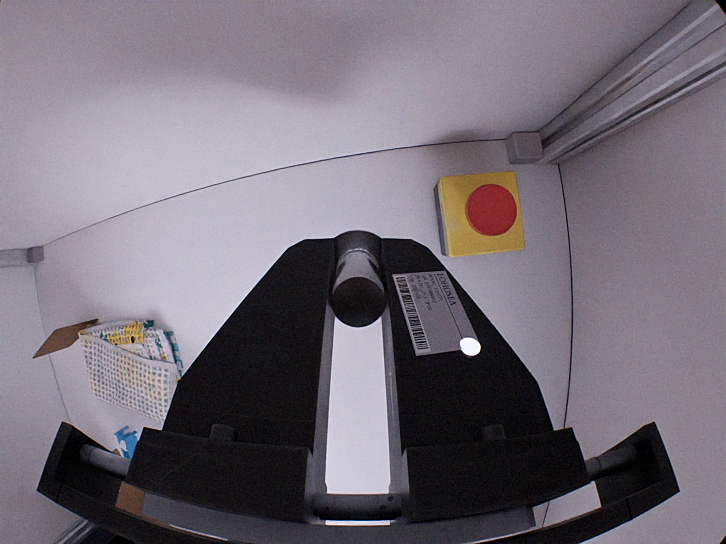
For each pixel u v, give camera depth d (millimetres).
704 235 104
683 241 123
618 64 118
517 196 236
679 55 70
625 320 193
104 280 368
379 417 327
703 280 108
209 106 157
